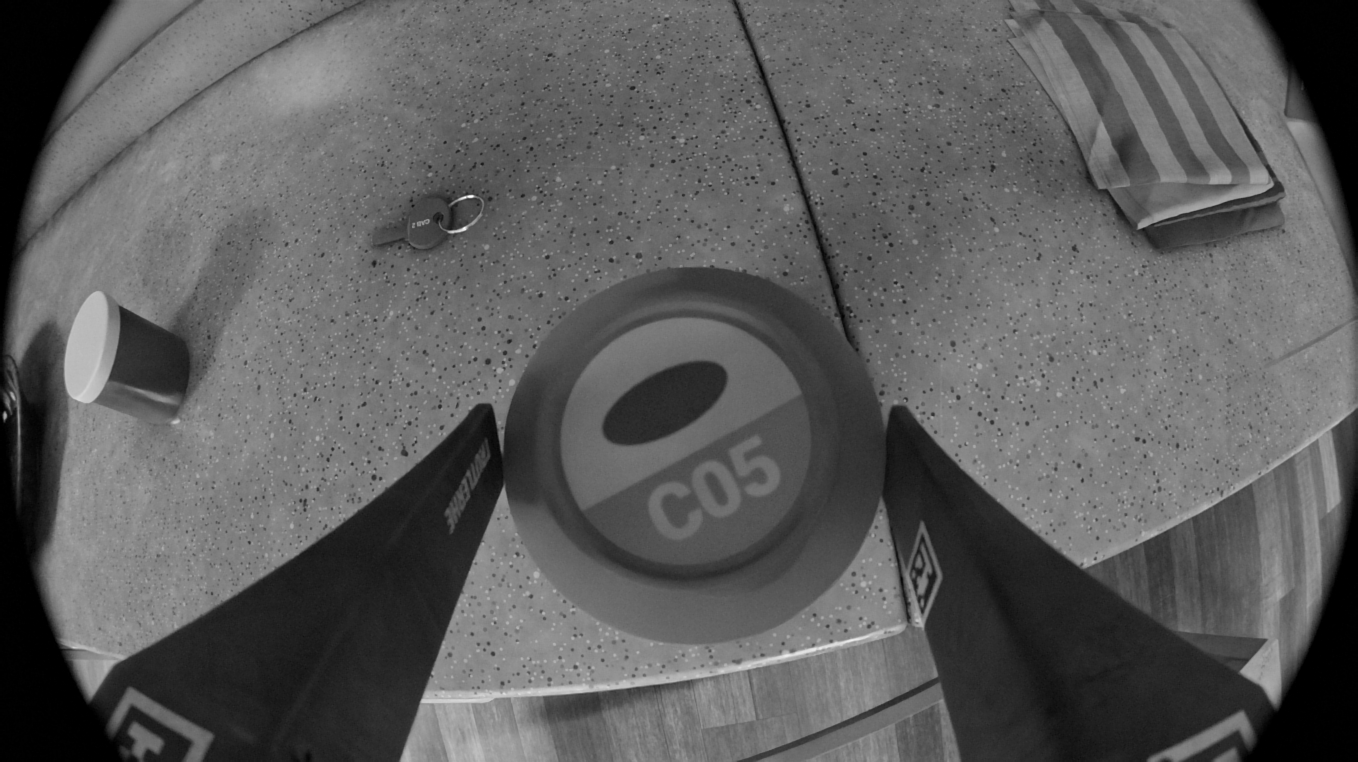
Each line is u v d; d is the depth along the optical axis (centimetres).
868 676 103.3
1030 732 5.3
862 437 12.5
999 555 7.6
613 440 11.5
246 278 31.3
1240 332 24.8
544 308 28.6
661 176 29.9
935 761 96.6
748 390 11.5
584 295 28.6
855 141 29.6
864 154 29.4
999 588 7.0
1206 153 26.0
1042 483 24.4
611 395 11.7
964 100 29.9
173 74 34.4
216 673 5.0
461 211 30.6
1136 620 5.8
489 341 28.4
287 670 5.4
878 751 98.7
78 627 26.1
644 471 11.3
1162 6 32.0
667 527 11.0
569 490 11.3
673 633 11.8
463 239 30.1
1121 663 5.2
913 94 30.2
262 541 26.8
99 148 36.3
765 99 30.8
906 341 26.7
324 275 30.5
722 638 11.6
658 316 12.1
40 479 30.0
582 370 11.9
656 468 11.3
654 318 12.1
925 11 32.0
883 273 27.6
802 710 102.8
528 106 32.1
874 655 104.4
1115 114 27.6
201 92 38.3
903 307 27.1
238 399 29.2
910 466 10.9
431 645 8.8
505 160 31.2
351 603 6.8
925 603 9.4
